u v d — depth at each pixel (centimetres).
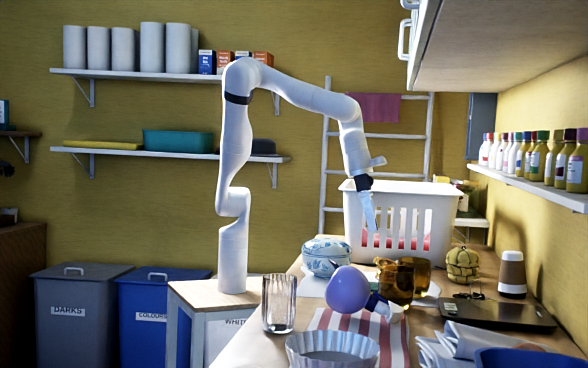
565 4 84.9
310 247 169.7
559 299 140.4
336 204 324.8
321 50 319.4
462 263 171.0
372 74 317.0
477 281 177.5
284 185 327.6
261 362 107.6
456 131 313.8
